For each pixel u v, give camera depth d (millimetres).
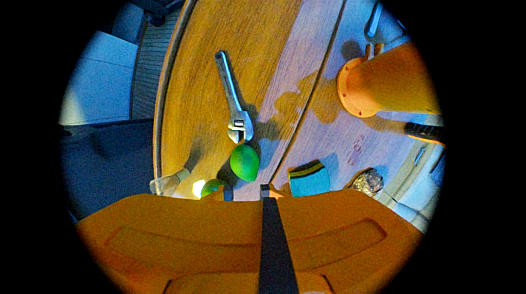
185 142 283
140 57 892
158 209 58
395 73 70
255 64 200
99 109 752
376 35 125
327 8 131
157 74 934
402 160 190
